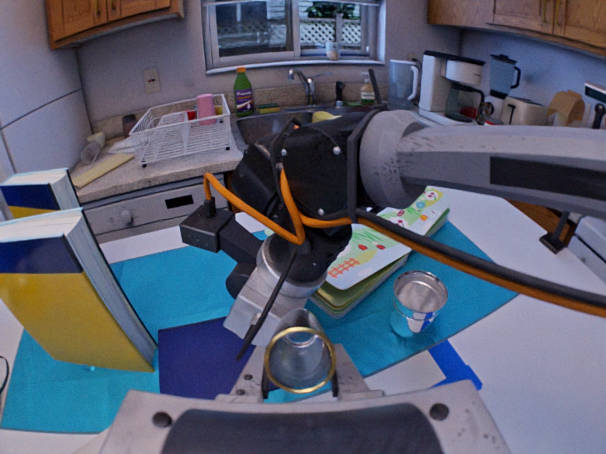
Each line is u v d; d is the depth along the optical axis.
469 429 0.059
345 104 1.384
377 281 0.447
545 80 0.978
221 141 0.910
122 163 0.874
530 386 0.279
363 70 1.406
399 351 0.363
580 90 0.803
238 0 1.059
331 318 0.417
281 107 1.368
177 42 1.066
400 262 0.481
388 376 0.335
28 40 0.513
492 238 0.554
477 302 0.419
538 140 0.084
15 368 0.284
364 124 0.142
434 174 0.123
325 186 0.168
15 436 0.194
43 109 0.677
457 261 0.106
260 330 0.246
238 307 0.237
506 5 0.785
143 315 0.416
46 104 0.722
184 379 0.321
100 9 0.646
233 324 0.254
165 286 0.471
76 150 0.948
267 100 1.343
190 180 0.849
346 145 0.151
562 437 0.200
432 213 0.539
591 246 0.531
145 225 0.876
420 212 0.547
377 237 0.517
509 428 0.240
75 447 0.218
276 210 0.240
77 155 0.957
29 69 0.555
